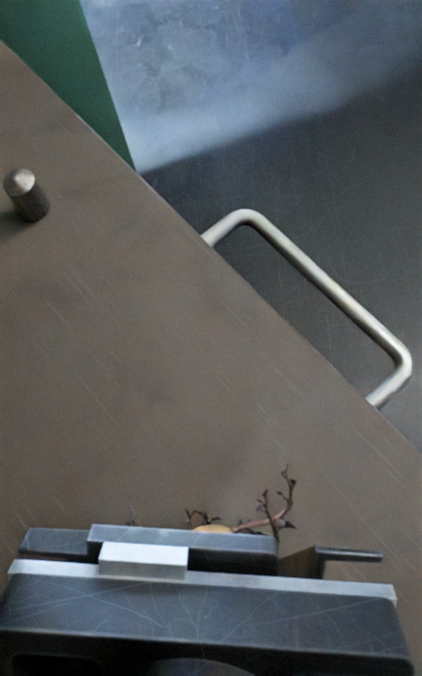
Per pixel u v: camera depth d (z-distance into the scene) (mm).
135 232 363
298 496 297
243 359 326
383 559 282
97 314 345
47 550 160
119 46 1542
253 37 1512
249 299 339
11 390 332
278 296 1234
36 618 138
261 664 134
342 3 1529
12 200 354
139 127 1435
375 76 1430
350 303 337
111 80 1500
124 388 326
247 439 310
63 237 366
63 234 367
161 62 1508
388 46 1462
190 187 1356
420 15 1490
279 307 1225
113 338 338
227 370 325
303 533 290
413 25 1480
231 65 1484
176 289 346
